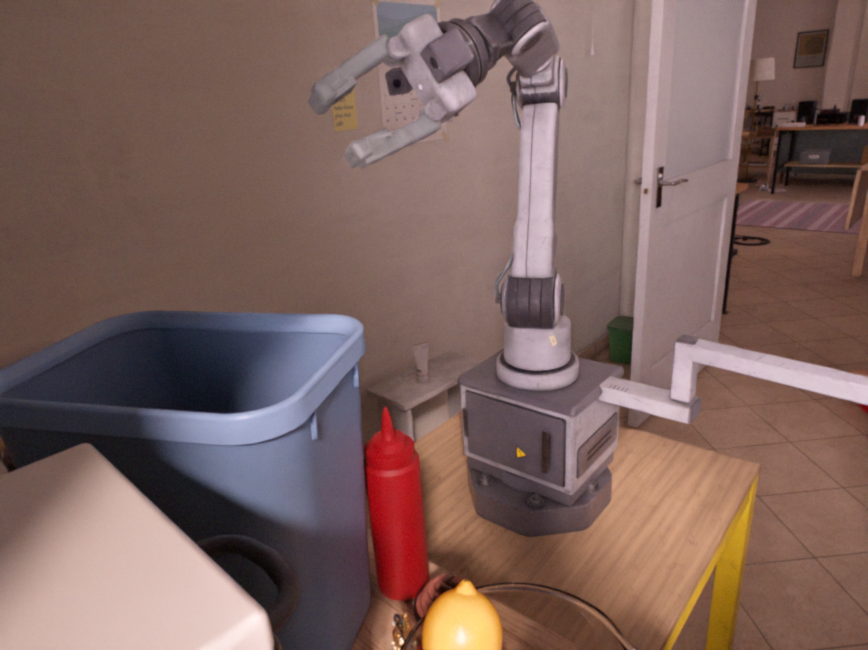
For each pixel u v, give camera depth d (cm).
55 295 129.6
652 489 100.4
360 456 54.5
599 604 79.1
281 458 41.5
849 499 210.5
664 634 74.2
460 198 223.9
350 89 54.4
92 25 125.0
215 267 156.0
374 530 60.4
